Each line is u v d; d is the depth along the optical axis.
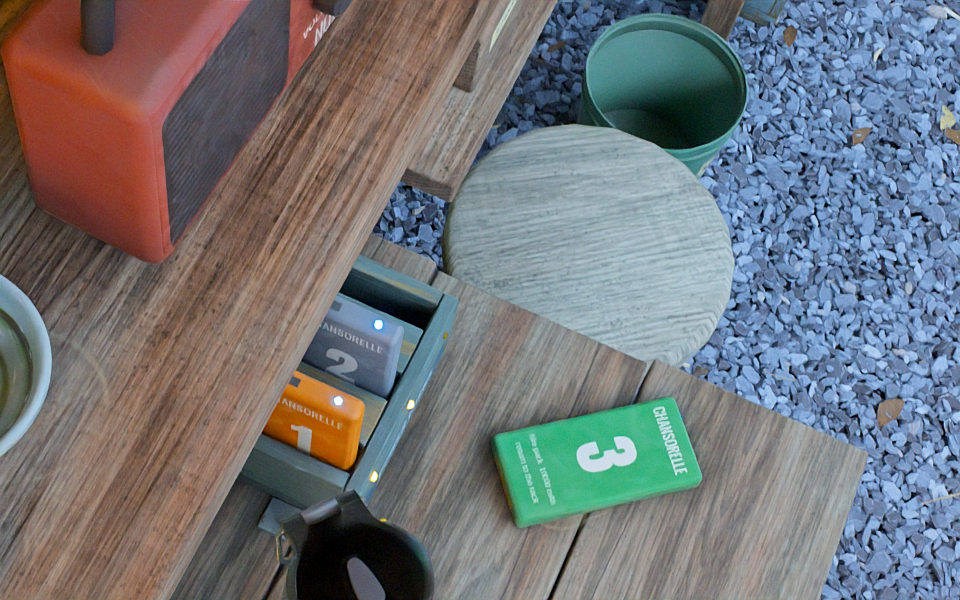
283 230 0.710
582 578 1.140
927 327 2.223
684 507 1.173
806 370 2.174
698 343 1.649
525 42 1.330
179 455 0.659
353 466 1.094
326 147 0.731
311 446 1.068
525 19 1.340
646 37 2.180
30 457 0.651
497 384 1.197
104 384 0.668
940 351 2.203
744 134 2.323
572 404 1.198
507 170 1.703
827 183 2.312
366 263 1.143
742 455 1.196
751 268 2.225
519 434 1.163
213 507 0.662
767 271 2.229
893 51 2.421
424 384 1.159
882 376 2.176
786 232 2.285
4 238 0.692
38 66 0.591
